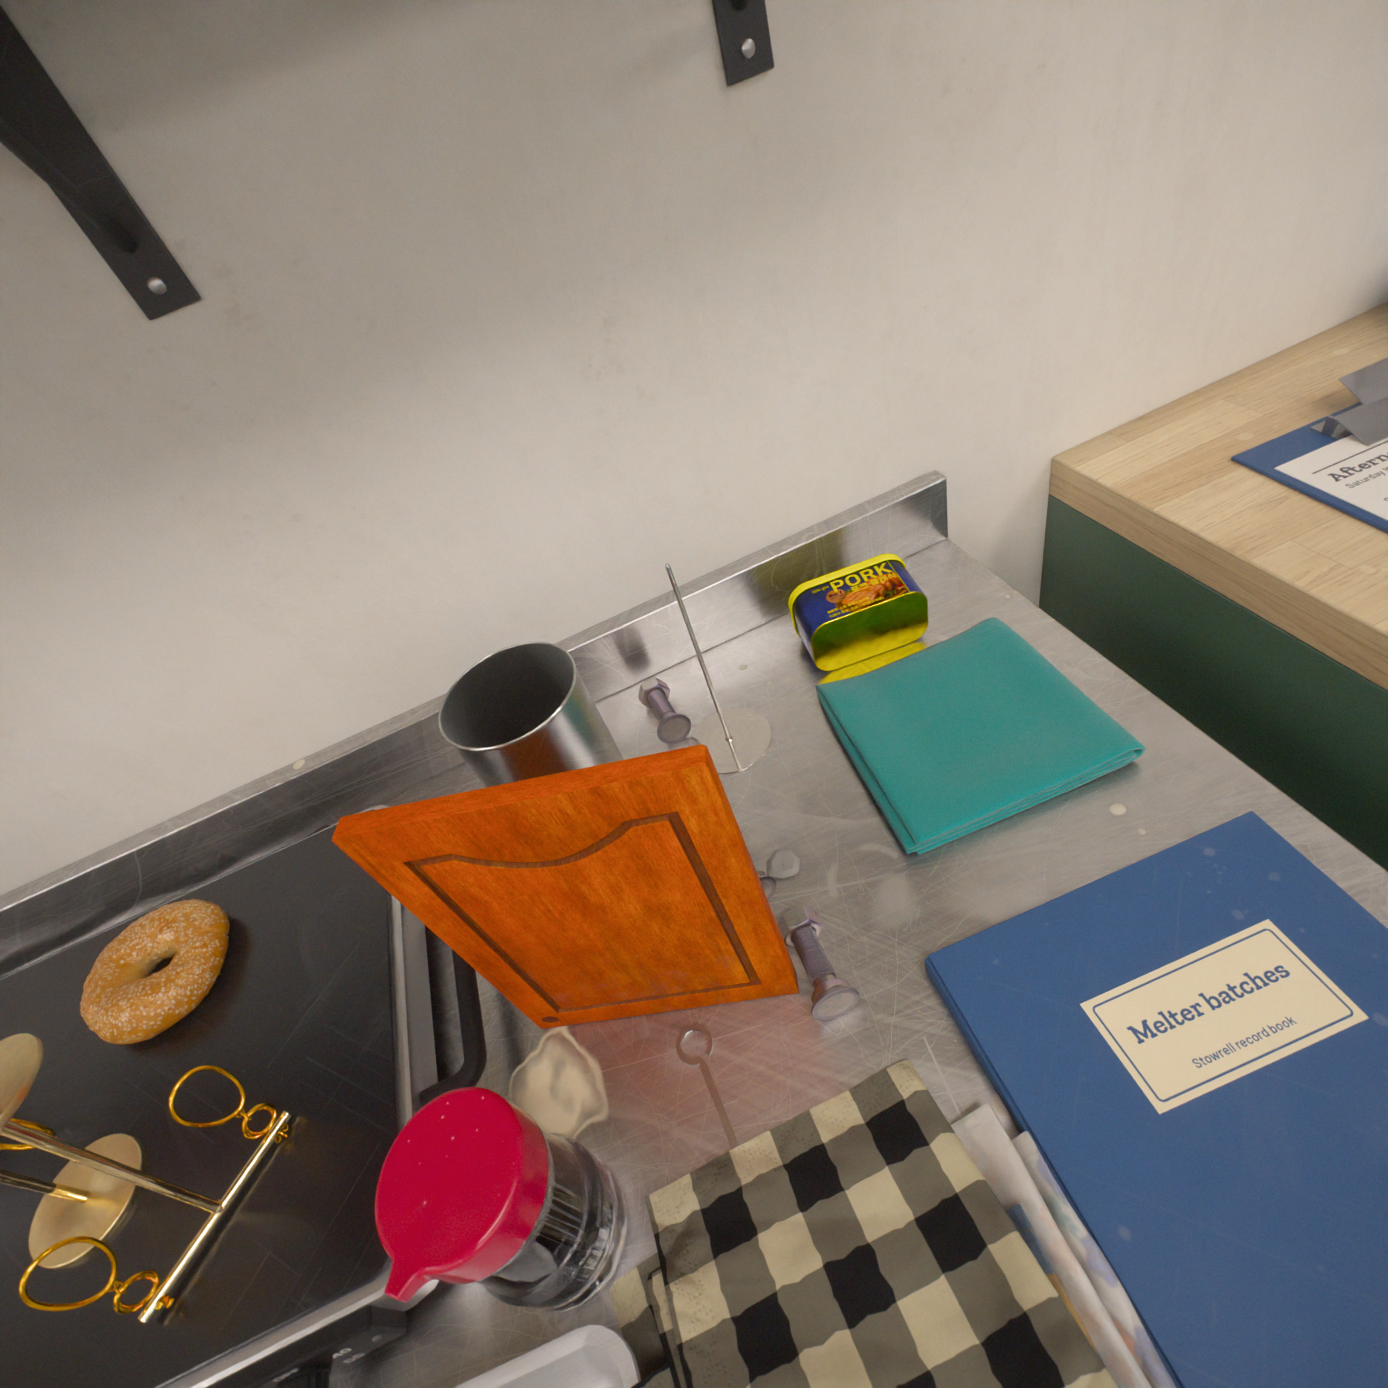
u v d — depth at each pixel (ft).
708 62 1.277
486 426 1.516
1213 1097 1.004
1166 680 2.049
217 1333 1.042
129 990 1.412
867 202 1.507
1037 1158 1.002
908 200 1.532
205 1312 1.065
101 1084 1.386
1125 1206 0.951
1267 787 1.335
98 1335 1.082
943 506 1.992
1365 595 1.485
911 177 1.507
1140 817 1.360
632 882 1.022
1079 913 1.220
